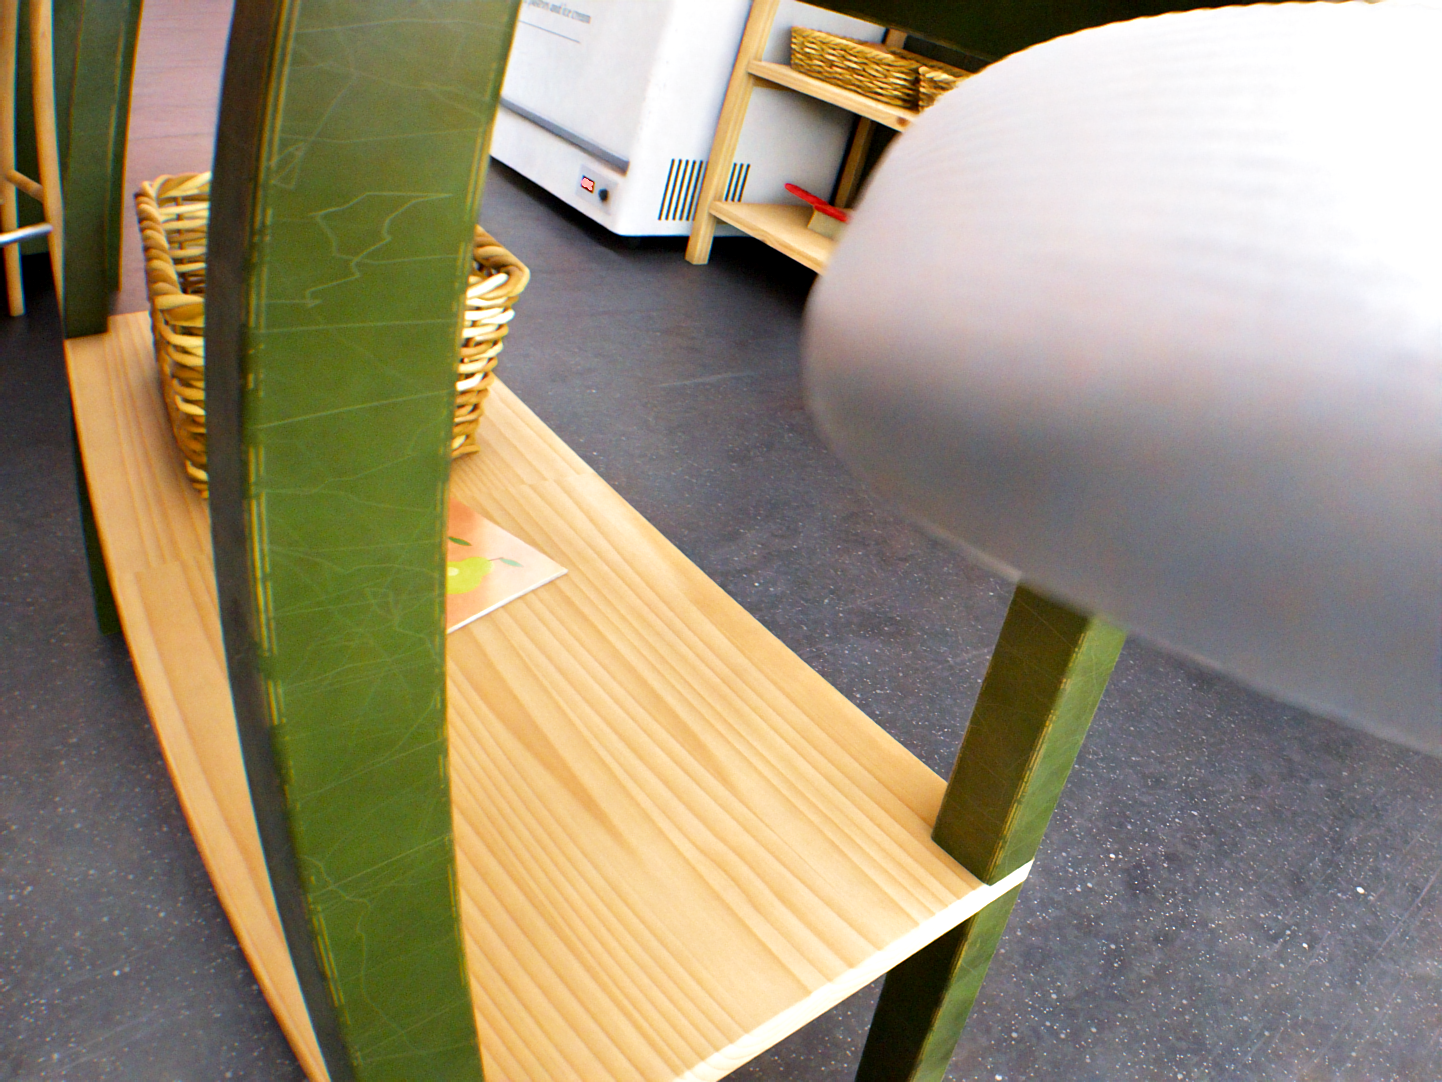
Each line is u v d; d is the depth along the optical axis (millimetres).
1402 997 1080
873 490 1601
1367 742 1521
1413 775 1491
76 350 553
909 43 2306
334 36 109
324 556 157
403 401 157
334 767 179
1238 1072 914
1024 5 423
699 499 1382
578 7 1993
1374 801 1393
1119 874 1086
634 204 2052
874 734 617
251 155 110
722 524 1352
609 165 2033
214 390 141
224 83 118
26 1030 417
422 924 222
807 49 1988
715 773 536
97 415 512
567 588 609
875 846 541
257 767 180
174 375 453
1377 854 1291
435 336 156
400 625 180
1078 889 1044
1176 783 1261
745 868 491
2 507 730
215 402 141
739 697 595
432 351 157
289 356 132
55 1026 436
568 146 2108
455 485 645
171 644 413
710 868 481
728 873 483
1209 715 1420
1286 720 1487
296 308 129
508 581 584
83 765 599
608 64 1969
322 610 161
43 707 609
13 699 591
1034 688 496
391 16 115
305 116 112
